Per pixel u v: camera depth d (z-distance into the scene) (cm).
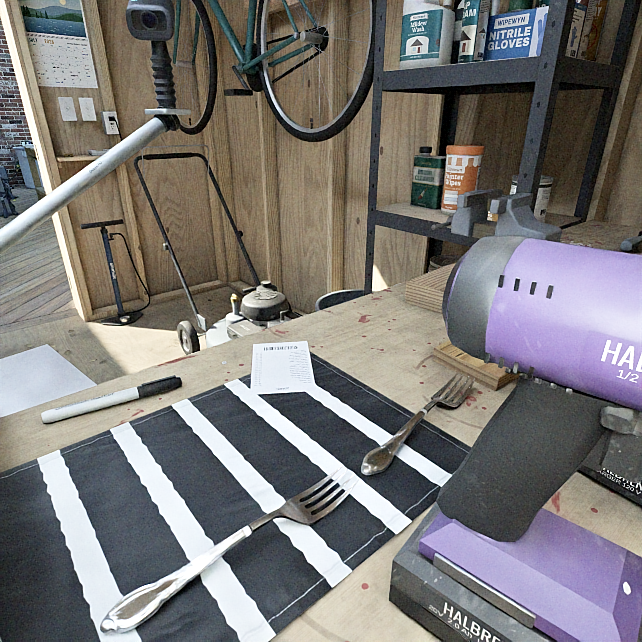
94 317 278.5
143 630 25.5
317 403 45.8
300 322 64.4
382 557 29.9
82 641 24.9
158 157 254.9
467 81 109.0
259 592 27.5
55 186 242.1
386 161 196.9
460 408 45.3
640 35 111.7
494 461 21.2
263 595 27.3
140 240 290.2
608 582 20.6
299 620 26.1
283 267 285.4
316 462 38.0
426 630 25.6
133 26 63.0
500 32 113.5
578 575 20.9
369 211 146.3
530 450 19.7
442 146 161.0
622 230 117.8
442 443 40.2
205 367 52.7
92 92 246.5
